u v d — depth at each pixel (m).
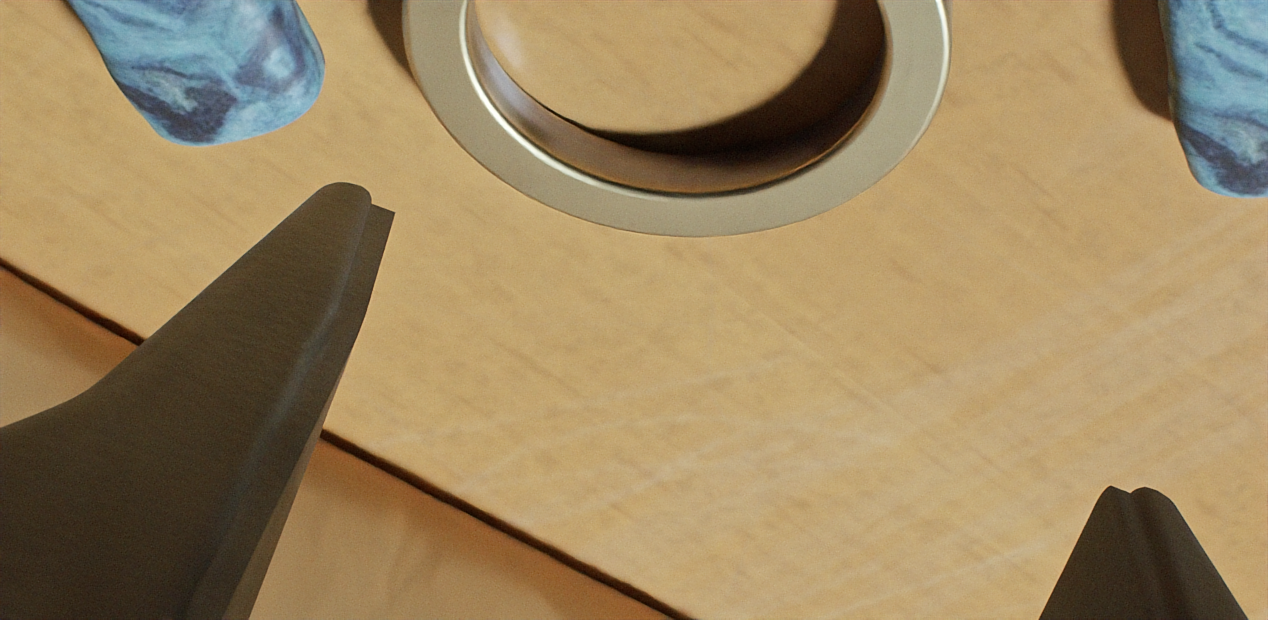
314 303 0.105
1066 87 0.239
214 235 0.260
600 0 0.237
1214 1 0.219
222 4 0.229
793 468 0.275
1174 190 0.246
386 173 0.253
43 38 0.245
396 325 0.266
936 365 0.264
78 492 0.085
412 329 0.267
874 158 0.239
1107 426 0.267
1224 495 0.273
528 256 0.258
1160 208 0.247
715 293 0.260
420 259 0.260
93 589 0.080
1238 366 0.260
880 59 0.235
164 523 0.085
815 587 0.288
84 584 0.080
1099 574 0.118
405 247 0.259
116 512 0.085
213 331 0.099
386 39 0.242
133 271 0.264
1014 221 0.250
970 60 0.238
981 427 0.269
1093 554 0.120
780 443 0.273
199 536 0.085
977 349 0.262
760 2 0.235
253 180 0.255
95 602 0.080
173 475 0.088
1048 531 0.279
